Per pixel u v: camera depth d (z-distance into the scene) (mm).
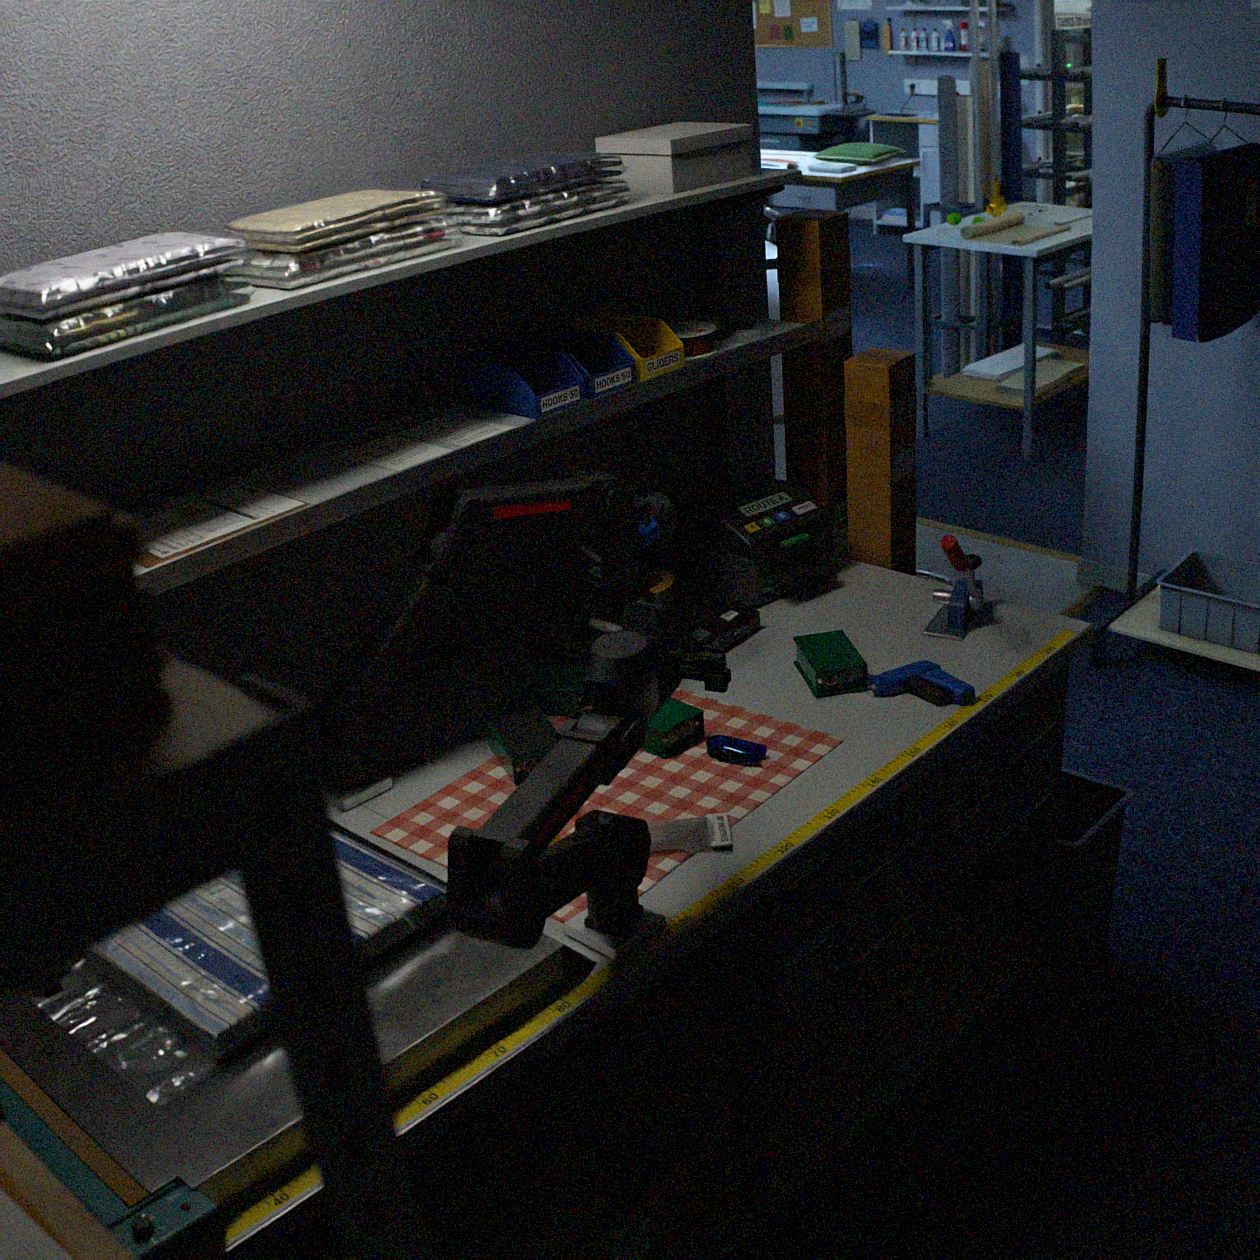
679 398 2775
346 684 2066
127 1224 1308
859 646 2433
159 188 1885
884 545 2749
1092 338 4378
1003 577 4792
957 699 2220
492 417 2232
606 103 2445
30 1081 1493
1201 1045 2724
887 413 2633
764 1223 2200
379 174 2146
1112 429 4449
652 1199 2099
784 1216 2444
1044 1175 2468
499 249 2056
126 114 1817
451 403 2319
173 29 1829
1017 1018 2812
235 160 1959
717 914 1812
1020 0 9351
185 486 2042
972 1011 2587
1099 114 4071
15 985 412
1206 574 4206
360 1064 524
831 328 2685
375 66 2085
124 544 450
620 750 1644
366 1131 535
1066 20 6492
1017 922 2872
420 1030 1553
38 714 438
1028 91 9595
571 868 1598
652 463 2765
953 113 6220
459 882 1494
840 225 2637
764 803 2022
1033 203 6351
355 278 1889
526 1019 1643
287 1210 1389
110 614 450
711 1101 2435
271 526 1858
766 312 2903
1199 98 3842
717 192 2361
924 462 5848
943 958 2732
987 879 2885
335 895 496
